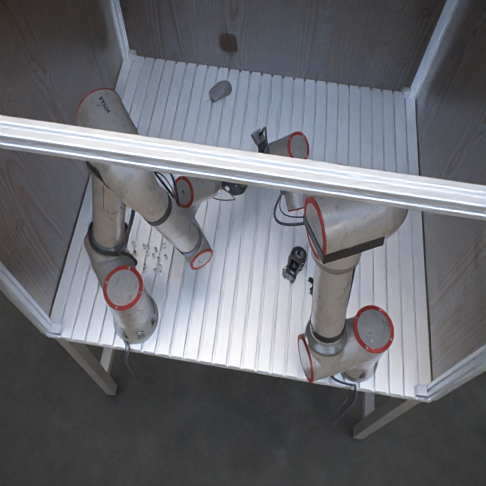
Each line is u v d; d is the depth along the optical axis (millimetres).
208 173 646
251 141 1741
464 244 1270
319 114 1798
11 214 1176
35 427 2093
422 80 1754
